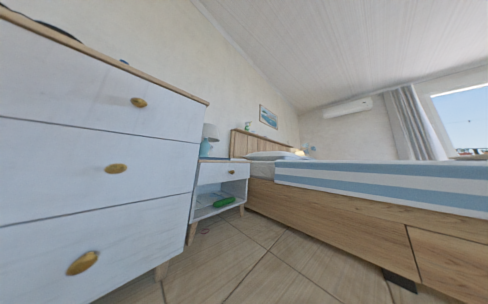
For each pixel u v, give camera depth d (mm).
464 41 1264
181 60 842
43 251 184
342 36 1245
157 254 287
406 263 314
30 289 173
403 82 1912
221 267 359
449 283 270
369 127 2137
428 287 316
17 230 172
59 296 189
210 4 1017
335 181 460
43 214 188
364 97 2282
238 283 315
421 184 326
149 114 315
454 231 279
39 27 206
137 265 259
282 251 430
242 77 1414
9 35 188
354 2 981
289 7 1023
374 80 1883
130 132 281
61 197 202
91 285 212
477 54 1405
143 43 677
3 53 183
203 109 448
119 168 239
